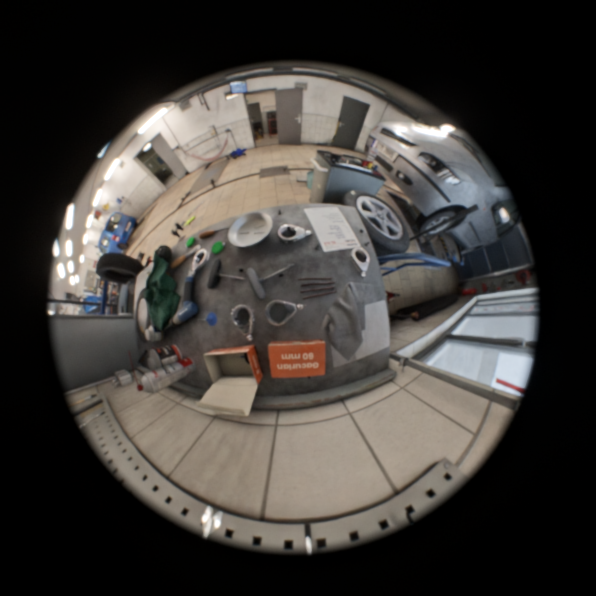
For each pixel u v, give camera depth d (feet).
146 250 4.225
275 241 1.081
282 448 0.416
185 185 4.734
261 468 0.244
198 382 0.985
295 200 4.241
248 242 1.031
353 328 0.978
